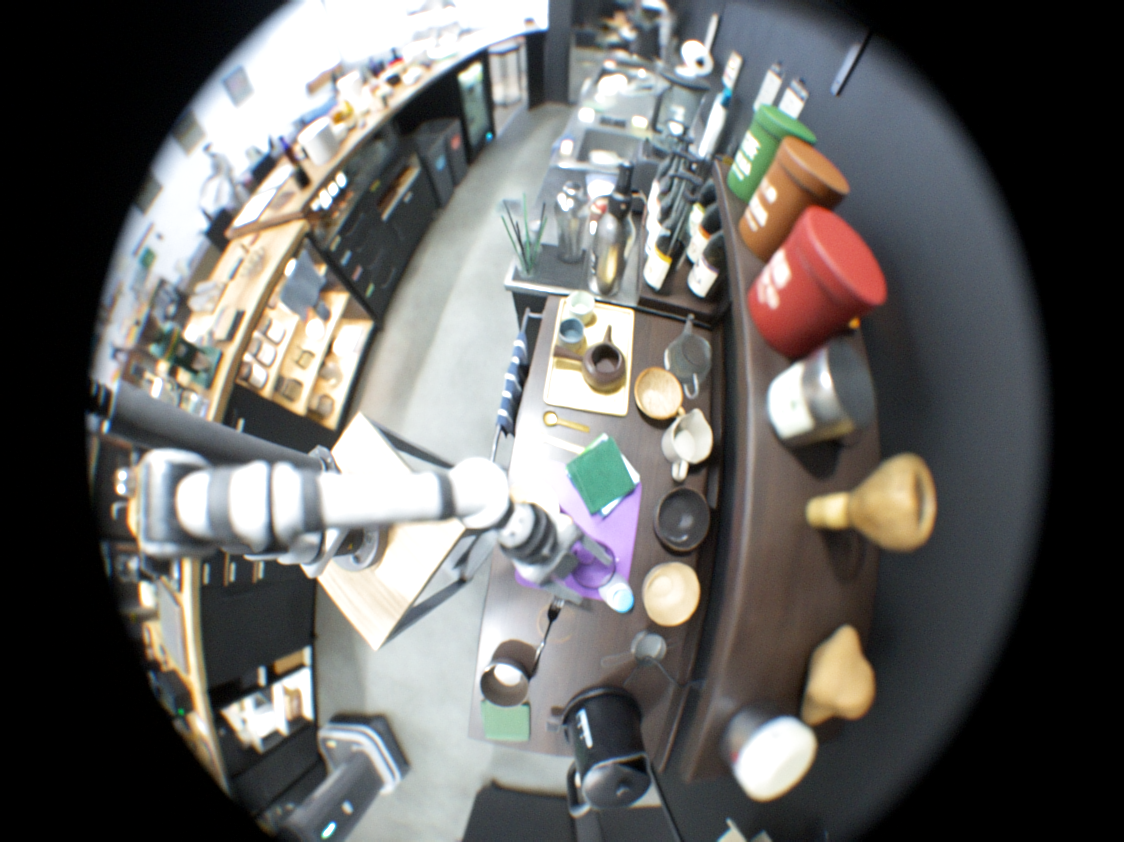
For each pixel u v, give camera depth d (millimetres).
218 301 688
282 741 643
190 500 93
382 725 1014
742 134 566
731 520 540
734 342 642
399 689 1151
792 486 214
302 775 649
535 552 312
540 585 349
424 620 1272
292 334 962
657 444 673
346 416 1502
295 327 971
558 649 554
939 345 149
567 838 686
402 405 1545
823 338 203
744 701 168
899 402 204
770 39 309
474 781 1017
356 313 1465
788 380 202
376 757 829
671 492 596
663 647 544
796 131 191
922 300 165
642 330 745
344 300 1259
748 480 216
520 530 306
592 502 610
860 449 226
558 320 723
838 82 184
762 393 234
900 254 186
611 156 1046
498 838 630
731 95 549
